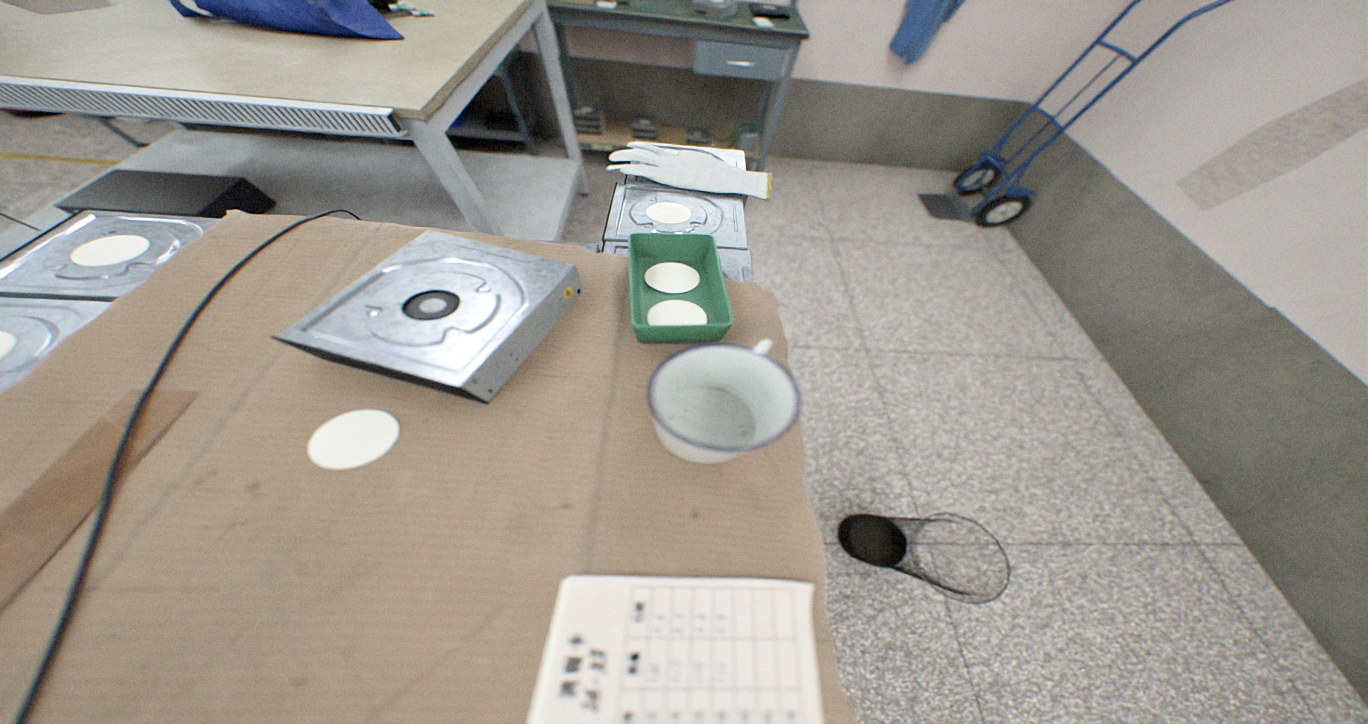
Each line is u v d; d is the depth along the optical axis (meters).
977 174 2.164
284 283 0.309
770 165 2.321
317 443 0.237
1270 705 0.964
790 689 0.187
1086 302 1.705
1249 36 1.264
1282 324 1.156
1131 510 1.235
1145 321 1.489
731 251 0.392
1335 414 1.054
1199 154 1.368
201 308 0.286
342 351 0.234
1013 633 1.005
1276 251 1.179
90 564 0.194
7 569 0.189
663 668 0.188
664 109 2.107
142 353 0.264
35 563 0.191
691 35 1.450
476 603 0.199
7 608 0.181
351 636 0.186
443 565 0.207
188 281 0.301
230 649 0.179
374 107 0.632
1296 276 1.138
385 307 0.256
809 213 2.058
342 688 0.175
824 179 2.282
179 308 0.286
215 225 0.344
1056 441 1.361
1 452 0.220
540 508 0.228
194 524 0.207
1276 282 1.175
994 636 0.997
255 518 0.211
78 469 0.217
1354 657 1.002
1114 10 1.663
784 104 2.072
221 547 0.202
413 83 0.688
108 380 0.251
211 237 0.332
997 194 2.216
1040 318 1.734
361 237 0.348
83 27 0.700
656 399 0.225
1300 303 1.127
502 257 0.294
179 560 0.197
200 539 0.203
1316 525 1.073
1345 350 1.048
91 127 1.929
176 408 0.242
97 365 0.256
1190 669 0.994
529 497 0.232
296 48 0.729
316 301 0.302
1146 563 1.141
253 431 0.239
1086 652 0.995
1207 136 1.350
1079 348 1.644
